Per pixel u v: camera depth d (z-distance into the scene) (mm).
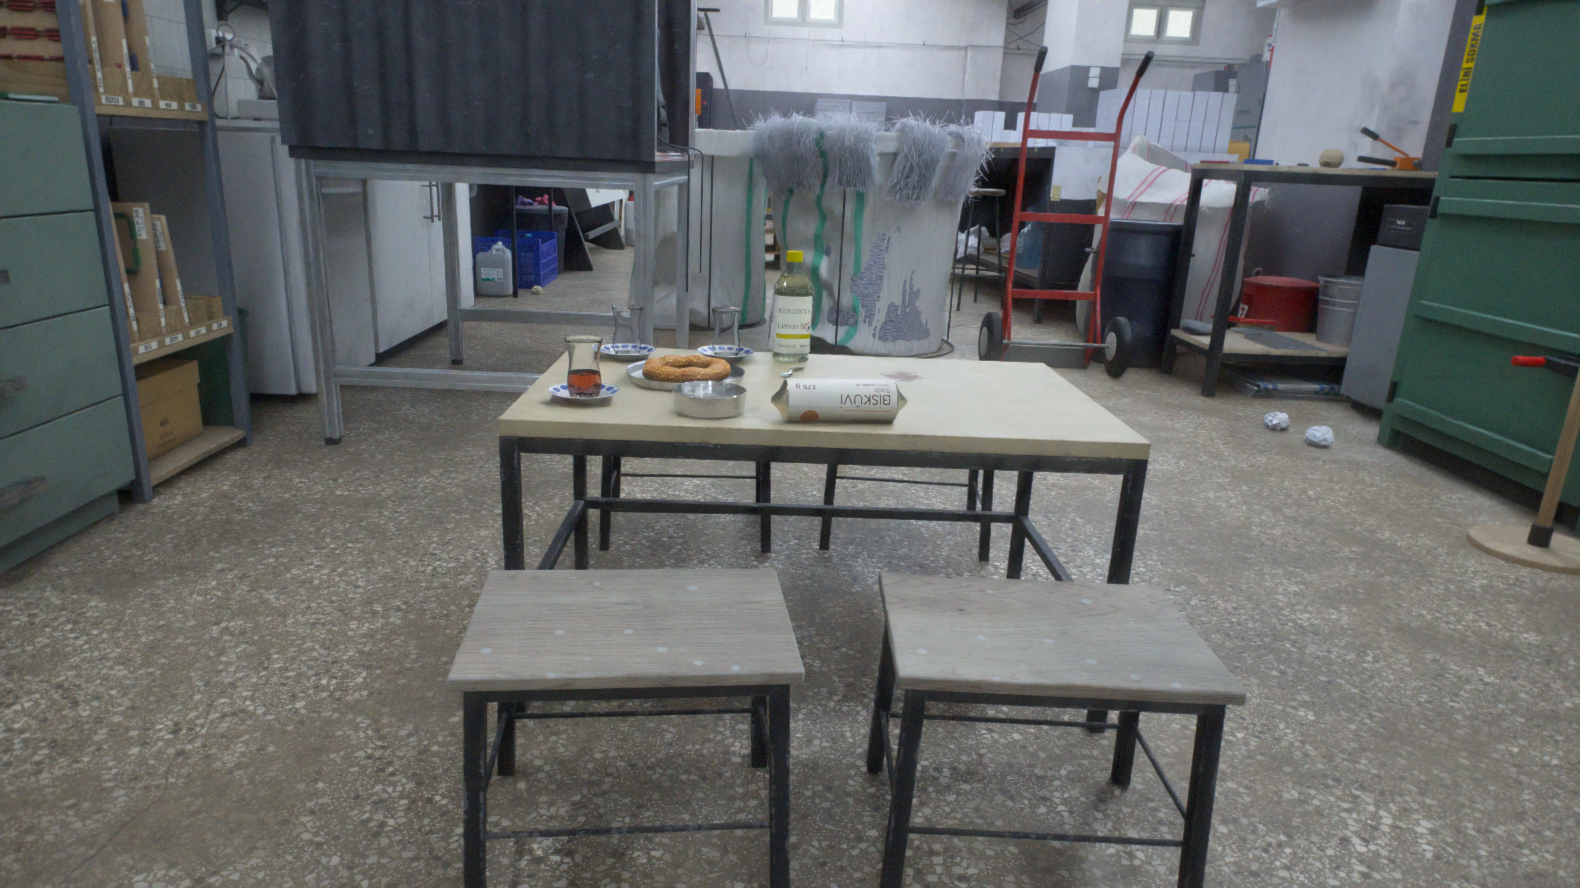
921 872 1207
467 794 1077
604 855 1212
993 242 7352
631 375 1591
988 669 1090
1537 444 2609
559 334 4570
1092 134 4007
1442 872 1246
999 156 6134
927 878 1197
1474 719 1607
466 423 3054
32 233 1882
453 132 2502
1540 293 2617
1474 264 2863
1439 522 2539
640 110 2476
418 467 2623
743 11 12619
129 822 1234
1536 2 2668
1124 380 4099
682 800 1321
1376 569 2213
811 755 1433
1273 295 4265
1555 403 2555
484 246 5903
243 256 3033
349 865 1177
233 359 2661
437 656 1664
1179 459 2999
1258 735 1534
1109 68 8120
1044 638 1167
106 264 2123
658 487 2548
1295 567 2204
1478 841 1308
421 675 1603
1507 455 2672
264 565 1986
